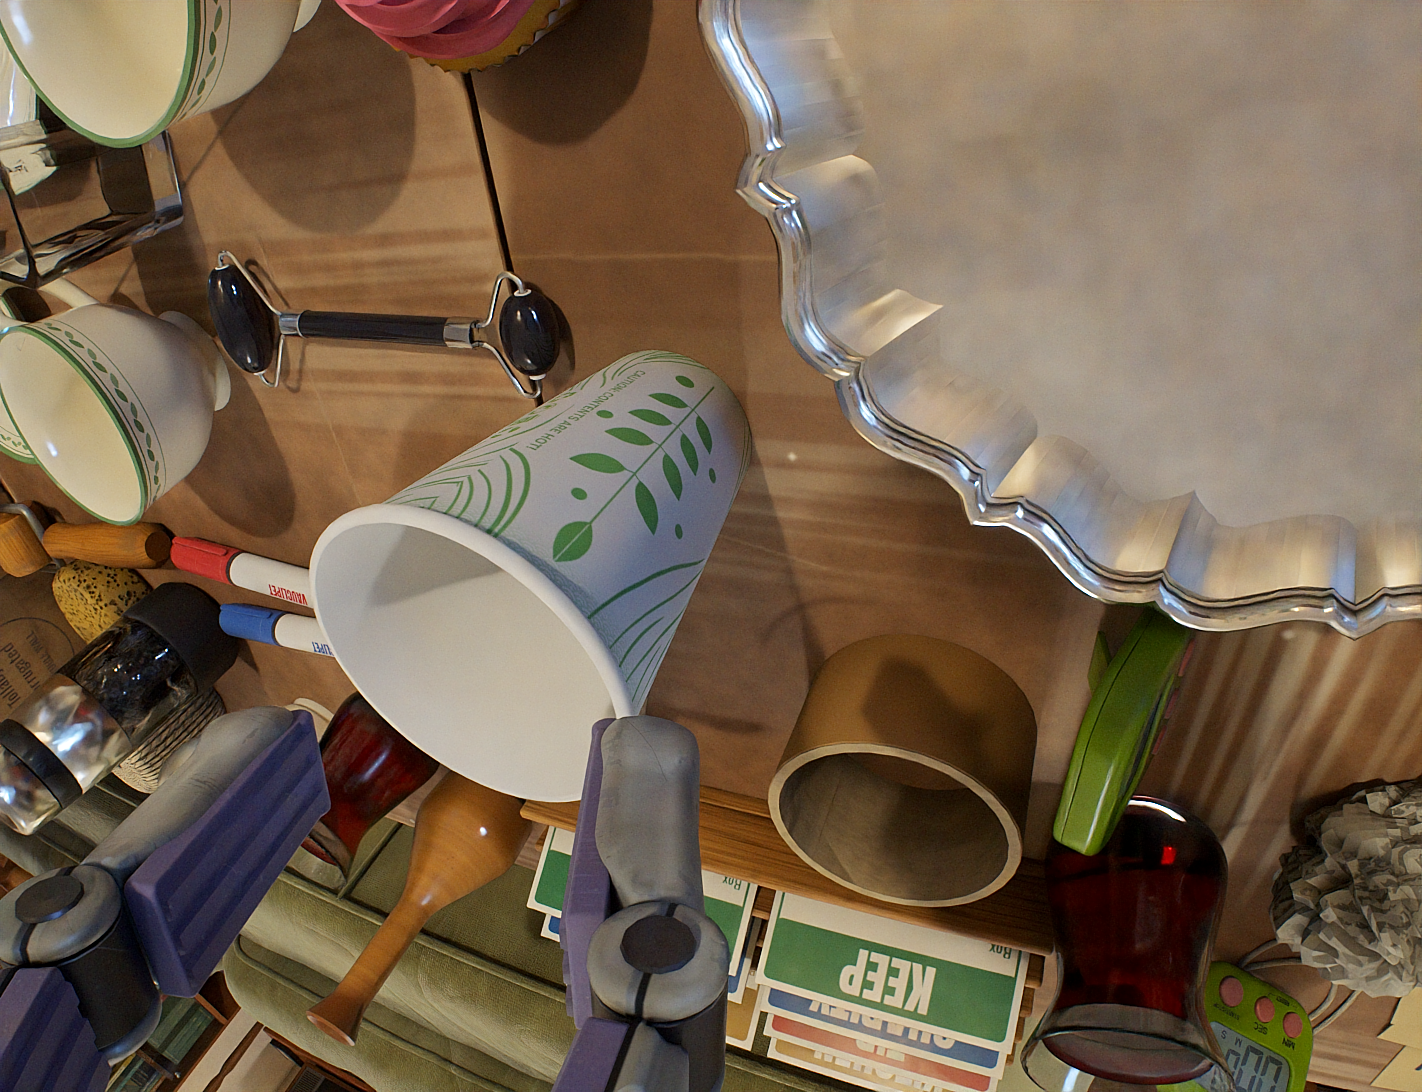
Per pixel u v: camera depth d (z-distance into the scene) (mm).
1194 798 248
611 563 159
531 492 159
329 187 240
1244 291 148
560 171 209
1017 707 244
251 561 372
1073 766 190
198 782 85
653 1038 57
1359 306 140
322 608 177
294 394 304
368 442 303
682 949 64
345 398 294
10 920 63
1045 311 168
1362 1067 294
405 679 198
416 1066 573
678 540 183
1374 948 186
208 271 283
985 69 144
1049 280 163
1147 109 137
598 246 218
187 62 158
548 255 226
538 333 226
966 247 166
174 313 303
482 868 394
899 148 160
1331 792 225
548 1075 531
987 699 237
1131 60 133
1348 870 195
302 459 326
